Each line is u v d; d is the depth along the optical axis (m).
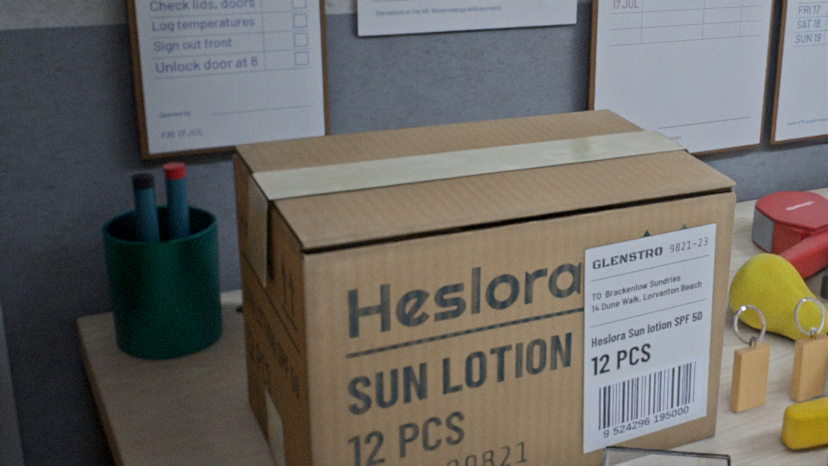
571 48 1.122
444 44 1.044
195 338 0.884
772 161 1.324
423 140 0.797
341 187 0.694
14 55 0.849
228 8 0.910
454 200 0.691
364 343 0.651
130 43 0.879
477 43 1.062
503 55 1.081
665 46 1.166
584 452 0.766
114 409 0.806
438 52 1.043
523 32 1.086
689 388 0.800
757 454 0.814
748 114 1.258
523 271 0.695
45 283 0.911
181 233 0.891
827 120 1.330
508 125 0.847
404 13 1.007
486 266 0.679
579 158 0.781
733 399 0.865
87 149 0.898
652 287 0.753
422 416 0.689
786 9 1.245
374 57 1.009
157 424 0.792
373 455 0.678
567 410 0.748
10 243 0.888
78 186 0.903
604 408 0.763
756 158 1.308
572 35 1.118
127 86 0.900
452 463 0.711
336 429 0.659
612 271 0.731
